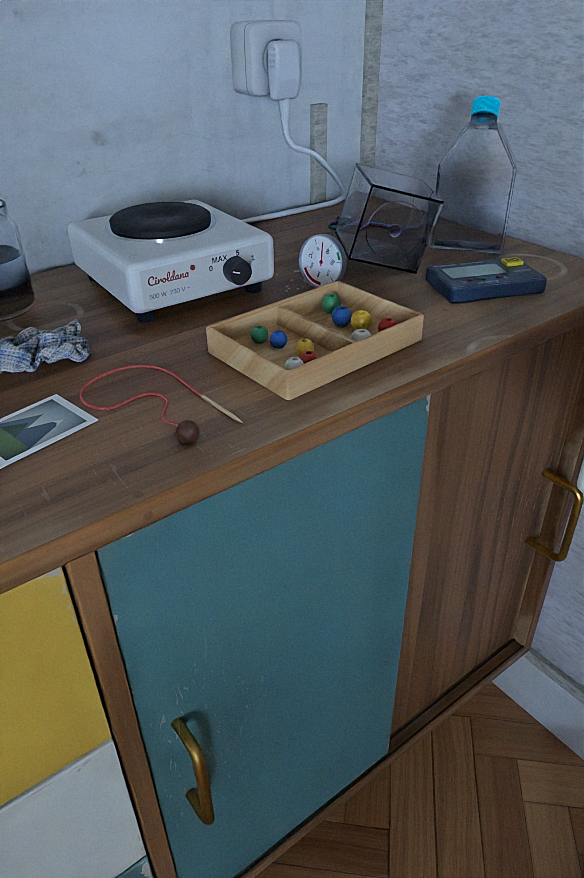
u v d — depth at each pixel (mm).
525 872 900
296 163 882
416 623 777
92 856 545
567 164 727
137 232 616
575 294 646
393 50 857
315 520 536
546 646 1024
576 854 917
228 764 625
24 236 713
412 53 835
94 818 523
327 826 952
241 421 467
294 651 607
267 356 542
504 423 690
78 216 739
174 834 622
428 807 972
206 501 450
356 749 794
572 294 646
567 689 1007
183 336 583
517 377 664
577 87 689
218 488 431
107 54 683
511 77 742
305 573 561
